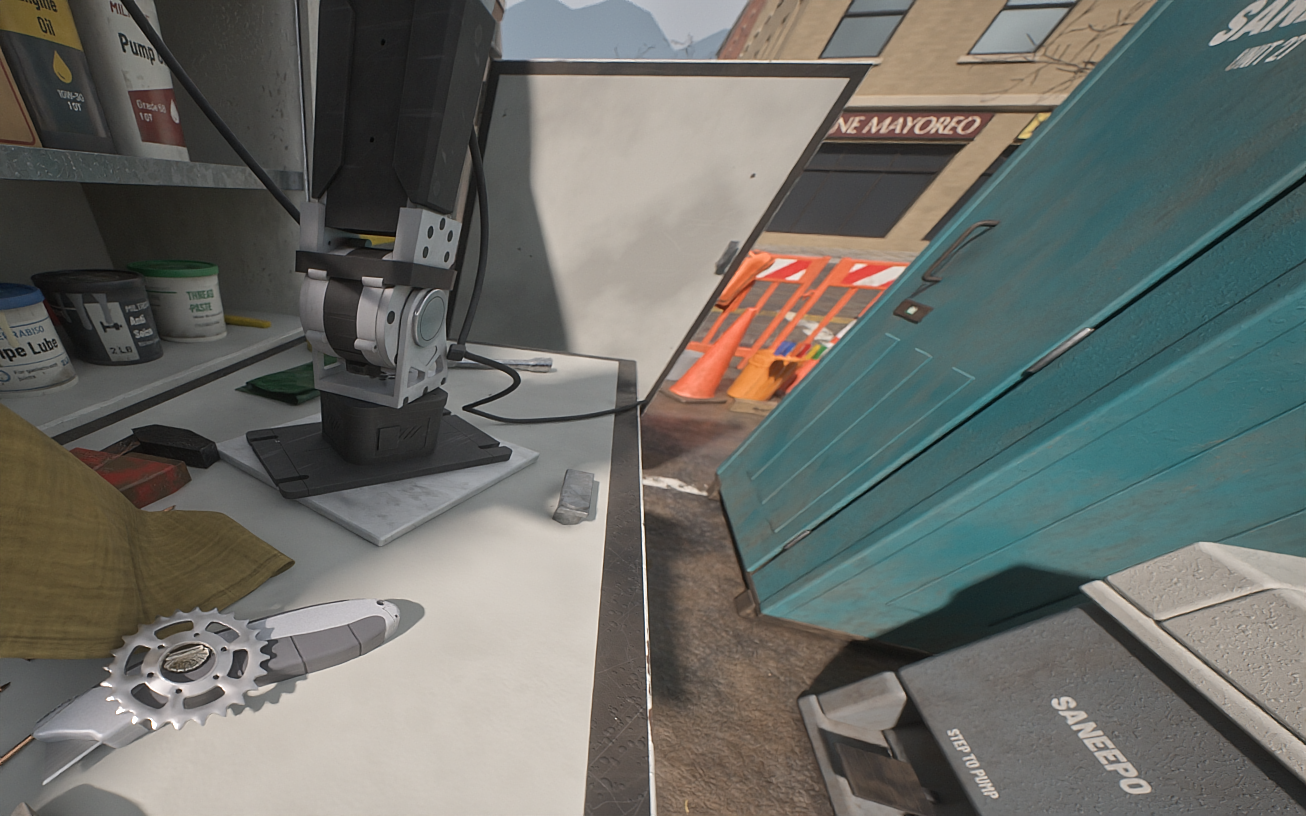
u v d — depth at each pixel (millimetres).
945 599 1131
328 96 215
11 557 171
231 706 213
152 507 341
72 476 184
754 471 1730
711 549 1790
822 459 1380
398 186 225
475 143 304
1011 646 824
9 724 202
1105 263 833
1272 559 613
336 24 198
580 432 479
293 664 213
